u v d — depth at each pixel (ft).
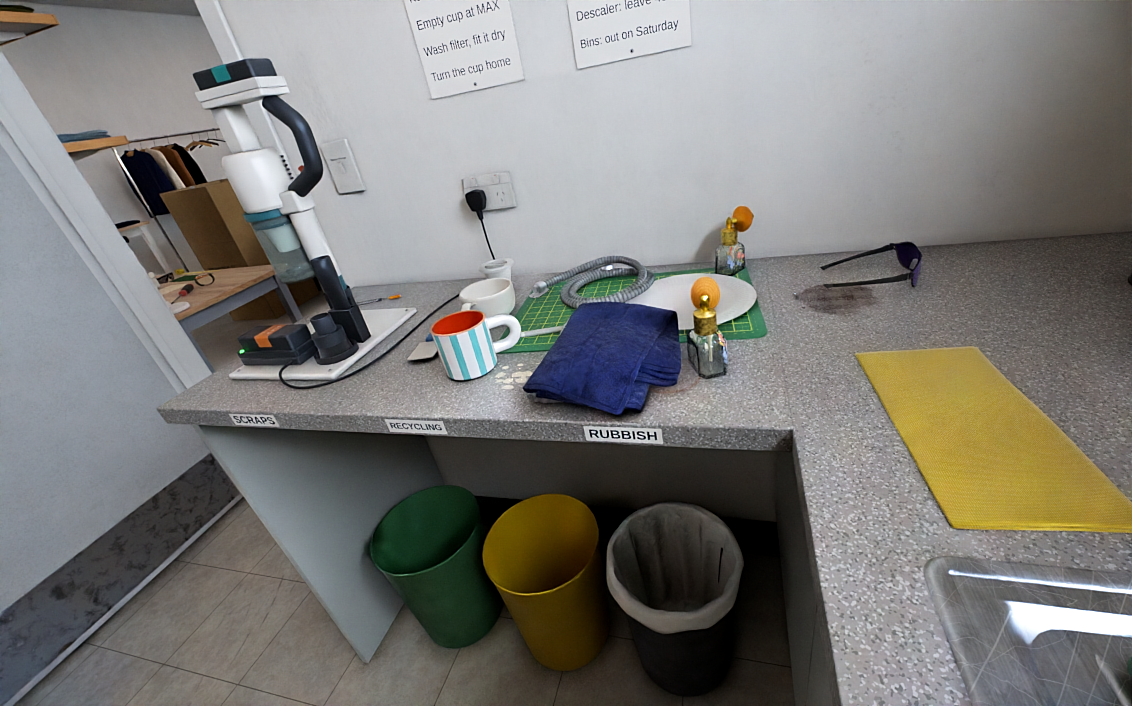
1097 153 2.505
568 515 4.110
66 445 4.847
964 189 2.735
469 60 3.050
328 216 3.961
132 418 5.382
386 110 3.371
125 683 4.488
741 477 4.261
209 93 2.597
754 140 2.880
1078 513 1.257
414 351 2.791
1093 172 2.549
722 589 3.605
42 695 4.525
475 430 2.175
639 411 1.952
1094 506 1.267
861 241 3.015
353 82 3.328
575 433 2.024
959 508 1.331
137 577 5.396
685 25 2.667
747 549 4.597
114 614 5.218
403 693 3.983
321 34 3.216
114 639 4.935
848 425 1.701
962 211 2.793
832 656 1.081
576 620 3.579
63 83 14.076
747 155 2.931
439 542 4.625
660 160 3.074
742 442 1.823
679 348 2.191
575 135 3.130
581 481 4.828
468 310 2.539
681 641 3.150
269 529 3.417
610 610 4.301
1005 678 0.980
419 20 3.005
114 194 15.192
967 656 1.021
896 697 0.990
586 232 3.454
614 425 1.945
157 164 14.739
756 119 2.821
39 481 4.655
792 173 2.918
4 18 4.866
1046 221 2.713
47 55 13.756
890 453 1.557
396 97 3.305
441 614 3.924
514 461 4.934
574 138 3.141
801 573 2.617
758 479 4.223
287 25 3.244
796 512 2.786
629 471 4.582
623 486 4.709
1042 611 1.078
